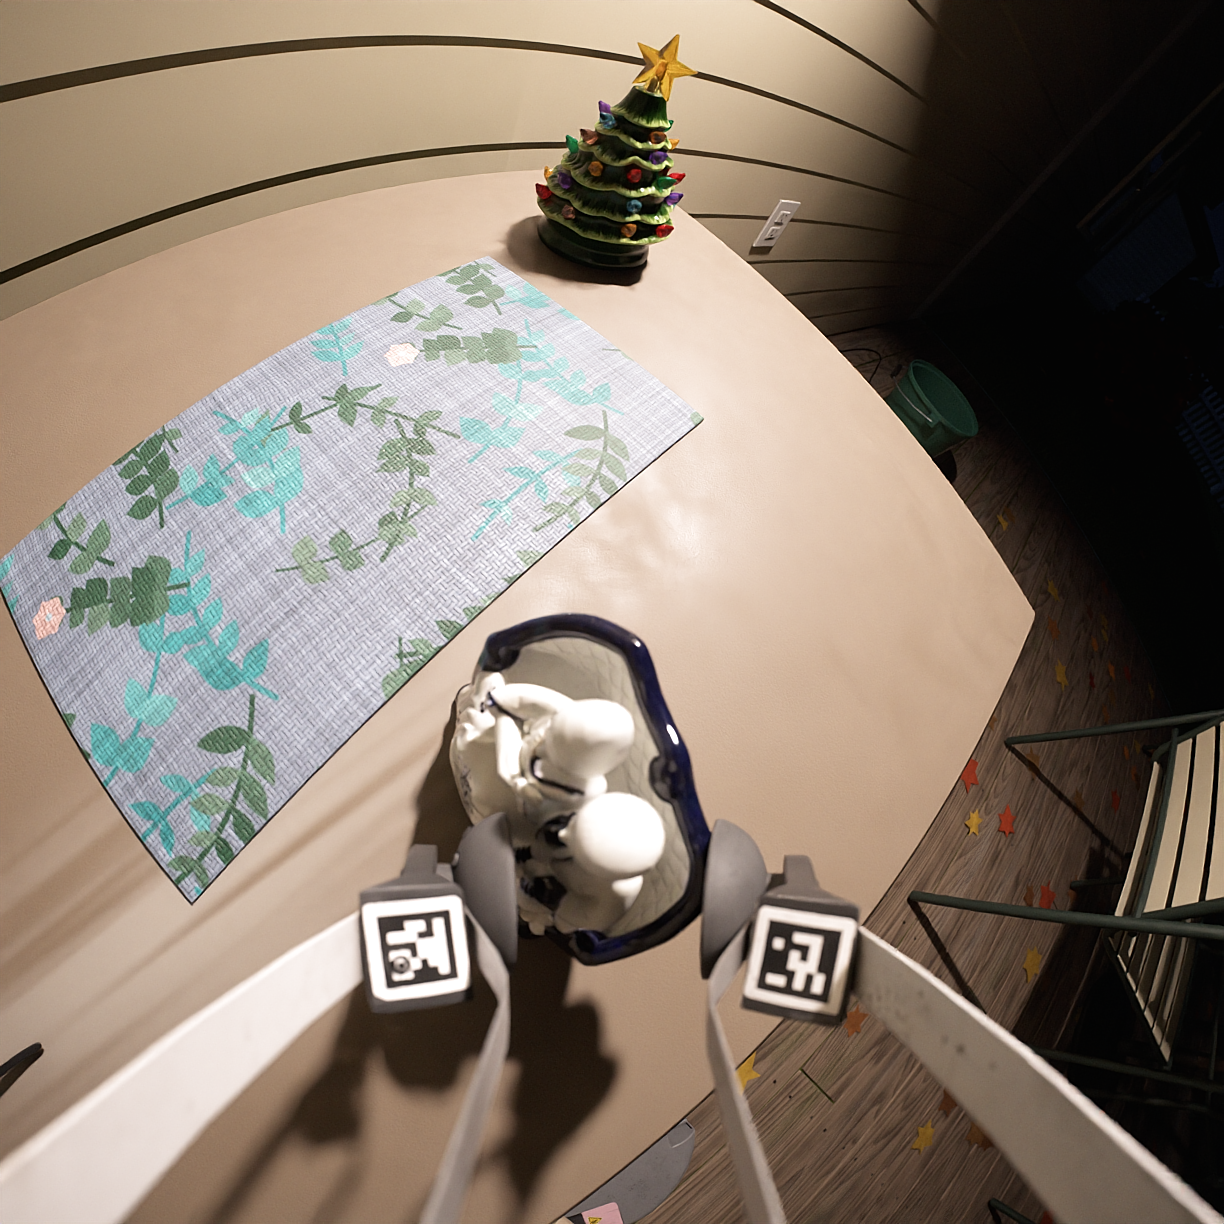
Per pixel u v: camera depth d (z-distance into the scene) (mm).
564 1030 154
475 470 223
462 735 144
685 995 172
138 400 181
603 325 290
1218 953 695
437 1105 129
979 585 322
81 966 102
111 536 157
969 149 800
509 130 384
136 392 181
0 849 103
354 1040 130
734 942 80
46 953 98
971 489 1485
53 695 129
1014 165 968
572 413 252
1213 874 410
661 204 281
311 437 203
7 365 156
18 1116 71
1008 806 1046
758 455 287
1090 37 518
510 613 208
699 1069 160
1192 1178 494
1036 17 439
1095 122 899
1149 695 1614
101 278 192
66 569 144
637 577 232
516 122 378
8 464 145
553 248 302
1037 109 726
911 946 837
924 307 1854
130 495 165
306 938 140
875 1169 625
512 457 231
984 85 588
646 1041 160
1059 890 1026
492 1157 125
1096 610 1607
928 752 252
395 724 178
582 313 289
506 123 374
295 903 143
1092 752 1277
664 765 115
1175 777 630
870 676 256
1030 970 899
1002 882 968
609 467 246
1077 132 919
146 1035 103
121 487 164
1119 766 1328
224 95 203
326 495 197
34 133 138
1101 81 690
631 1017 163
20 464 148
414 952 76
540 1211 119
